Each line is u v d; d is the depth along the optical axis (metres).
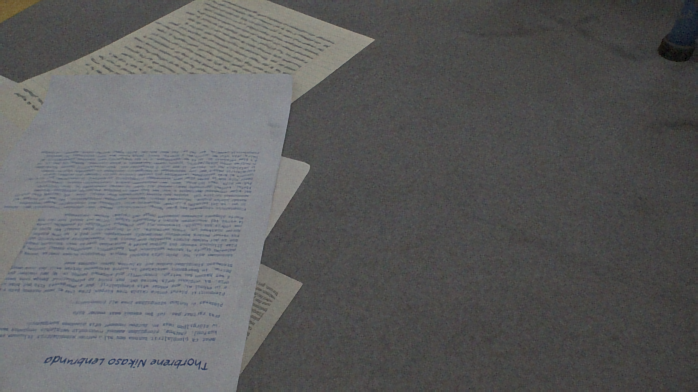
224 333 0.285
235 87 0.435
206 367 0.271
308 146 0.392
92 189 0.365
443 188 0.357
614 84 0.433
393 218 0.340
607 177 0.359
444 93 0.432
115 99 0.435
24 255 0.327
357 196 0.354
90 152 0.393
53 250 0.329
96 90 0.440
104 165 0.382
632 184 0.353
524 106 0.416
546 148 0.381
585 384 0.260
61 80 0.445
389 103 0.425
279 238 0.331
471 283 0.303
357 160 0.379
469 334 0.281
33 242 0.334
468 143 0.388
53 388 0.266
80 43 0.510
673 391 0.256
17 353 0.280
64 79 0.445
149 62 0.480
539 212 0.339
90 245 0.330
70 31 0.527
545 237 0.324
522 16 0.516
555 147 0.382
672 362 0.266
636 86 0.430
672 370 0.263
